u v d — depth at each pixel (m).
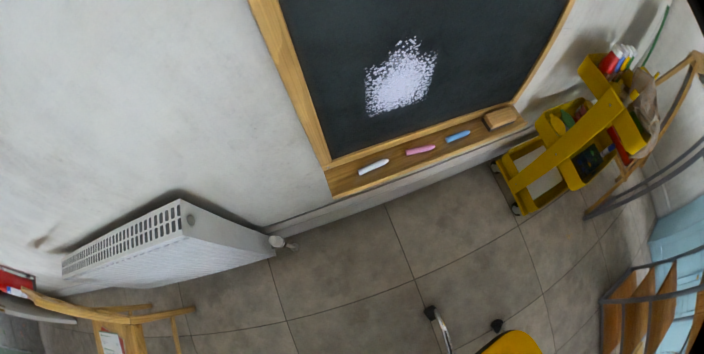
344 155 0.575
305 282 0.995
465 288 0.898
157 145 0.328
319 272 1.006
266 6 0.198
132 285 0.720
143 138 0.299
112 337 0.509
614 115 0.318
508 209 0.998
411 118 0.518
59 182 0.245
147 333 0.922
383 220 1.062
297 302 0.963
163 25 0.174
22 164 0.142
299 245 1.061
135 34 0.162
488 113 0.573
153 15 0.157
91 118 0.208
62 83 0.134
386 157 0.593
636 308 0.395
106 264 0.416
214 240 0.518
